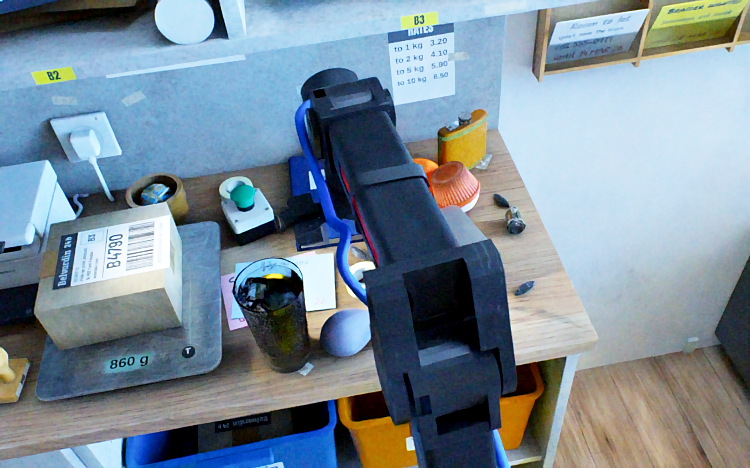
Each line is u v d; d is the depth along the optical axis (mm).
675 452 1733
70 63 699
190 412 886
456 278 440
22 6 697
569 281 990
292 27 717
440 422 477
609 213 1479
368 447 1172
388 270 427
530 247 1040
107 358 917
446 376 447
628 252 1584
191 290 990
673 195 1473
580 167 1369
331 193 717
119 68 708
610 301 1709
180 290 977
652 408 1821
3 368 894
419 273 430
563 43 1118
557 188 1400
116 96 1075
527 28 1128
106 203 1179
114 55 703
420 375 445
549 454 1235
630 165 1388
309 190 1137
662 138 1350
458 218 1027
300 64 1089
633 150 1360
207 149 1174
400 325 426
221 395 900
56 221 1062
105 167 1165
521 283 994
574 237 1516
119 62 704
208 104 1112
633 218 1504
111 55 704
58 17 743
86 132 1088
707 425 1777
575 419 1815
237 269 1046
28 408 908
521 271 1009
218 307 964
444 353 451
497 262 429
